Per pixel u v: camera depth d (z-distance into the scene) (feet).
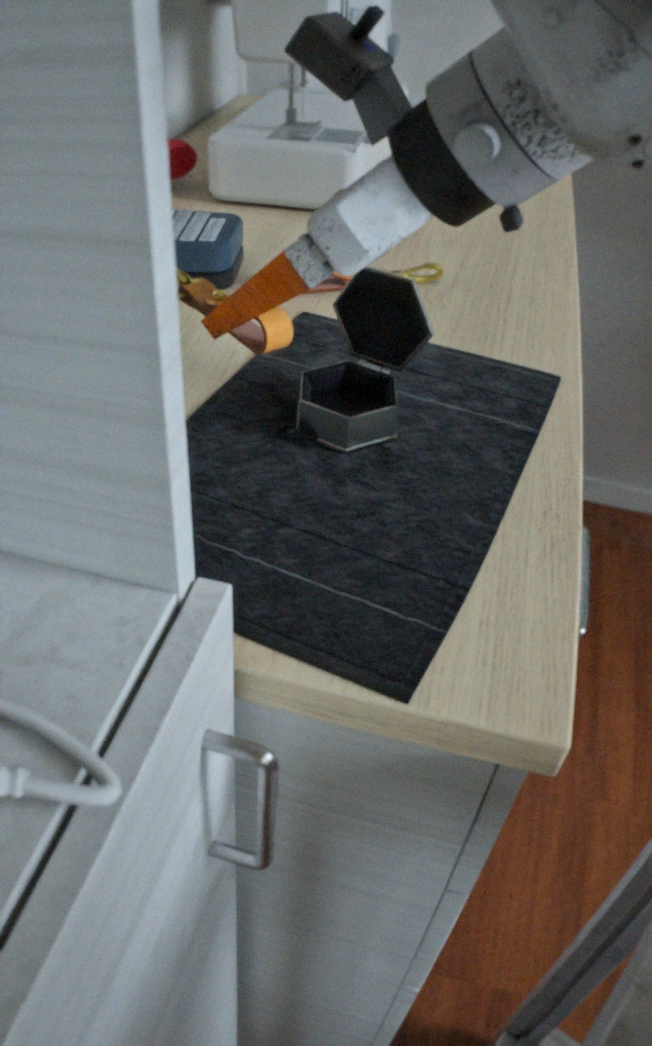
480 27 3.906
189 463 1.837
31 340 1.027
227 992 2.241
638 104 0.746
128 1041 1.256
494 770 1.422
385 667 1.385
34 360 1.046
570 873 3.531
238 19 2.574
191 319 2.359
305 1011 2.526
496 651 1.400
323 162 2.801
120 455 1.097
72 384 1.049
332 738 1.501
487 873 3.583
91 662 1.141
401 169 1.237
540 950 3.276
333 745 1.513
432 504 1.690
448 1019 3.100
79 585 1.254
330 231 1.249
